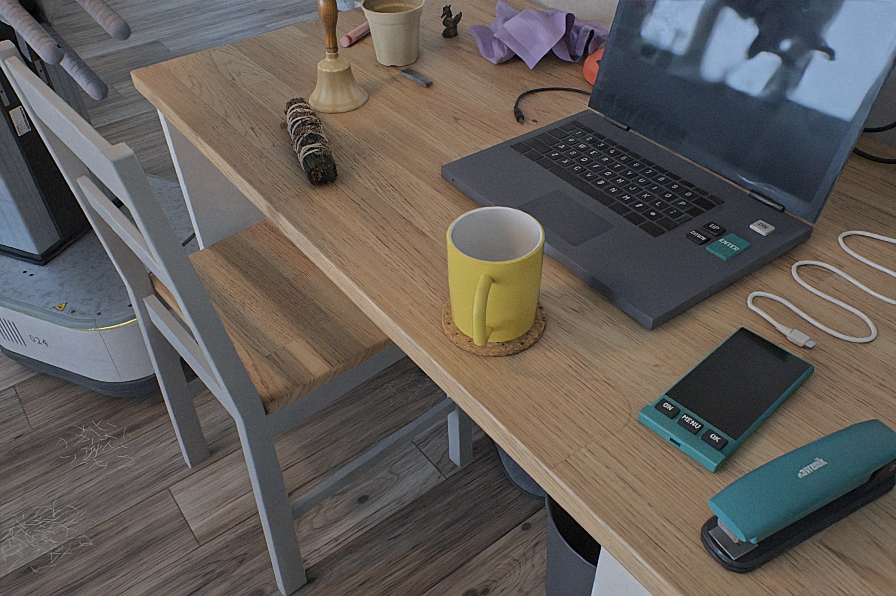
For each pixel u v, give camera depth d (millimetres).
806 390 605
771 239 733
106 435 1538
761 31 749
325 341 1083
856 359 629
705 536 501
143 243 910
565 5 1258
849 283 704
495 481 1423
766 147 767
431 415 1300
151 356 1285
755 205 779
